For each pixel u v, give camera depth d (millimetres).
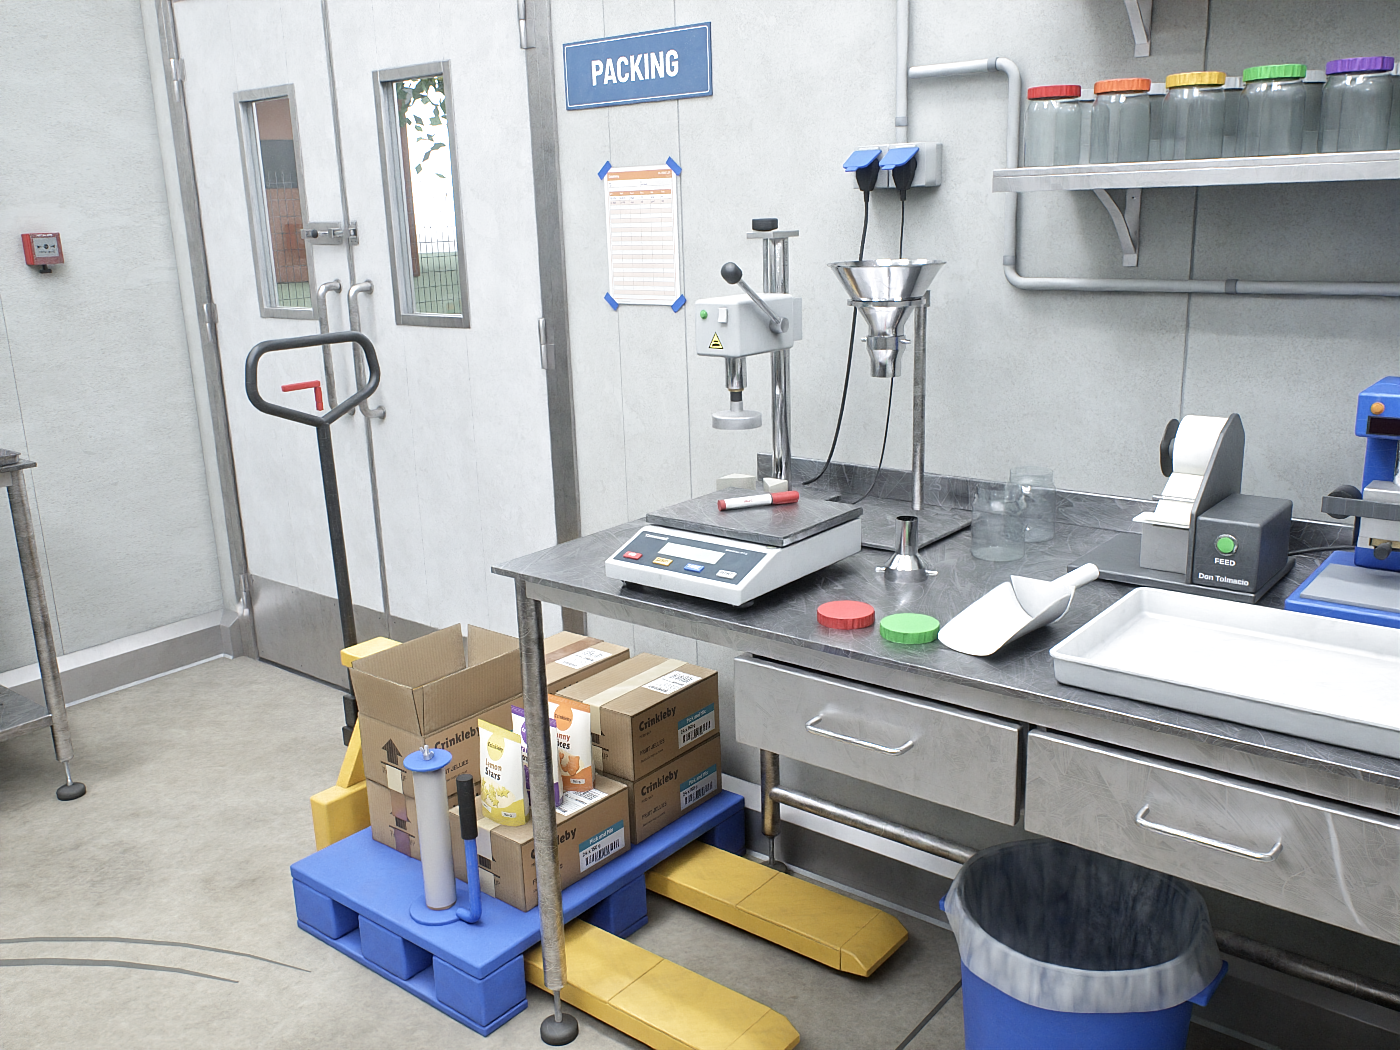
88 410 3788
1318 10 1779
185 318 3980
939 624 1600
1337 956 2064
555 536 3077
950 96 2162
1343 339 1852
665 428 2762
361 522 3602
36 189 3583
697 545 1818
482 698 2524
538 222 2856
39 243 3563
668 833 2618
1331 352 1867
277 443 3796
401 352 3306
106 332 3799
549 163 2792
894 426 2383
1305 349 1889
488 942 2247
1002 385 2221
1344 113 1786
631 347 2773
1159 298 2011
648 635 2944
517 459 3104
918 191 2241
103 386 3814
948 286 2245
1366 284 1797
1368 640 1477
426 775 2260
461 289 3090
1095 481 2149
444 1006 2278
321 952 2489
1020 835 2407
